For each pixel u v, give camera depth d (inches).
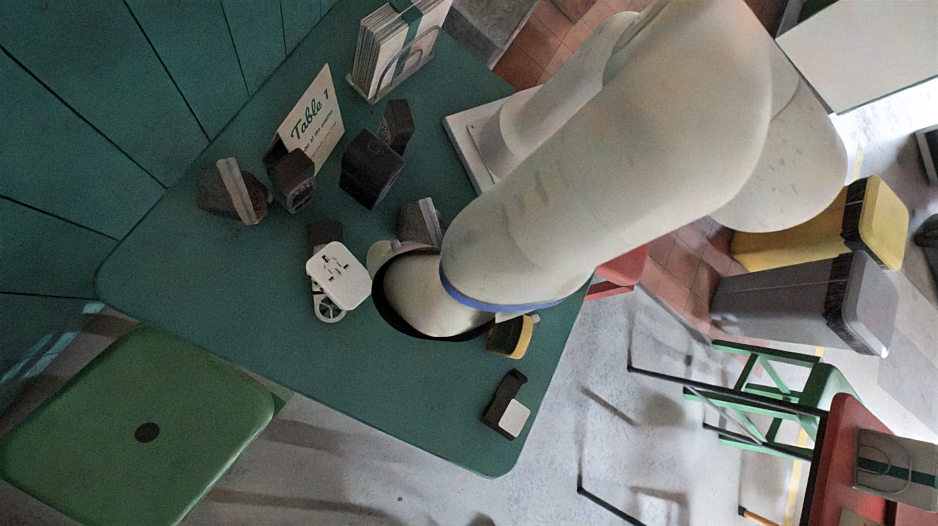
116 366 23.90
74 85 20.38
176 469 24.46
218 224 18.01
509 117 21.01
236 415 26.03
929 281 111.85
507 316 13.79
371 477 45.19
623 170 6.19
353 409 19.31
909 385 99.22
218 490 39.24
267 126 19.44
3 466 21.47
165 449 24.40
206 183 16.90
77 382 23.10
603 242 7.37
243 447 25.98
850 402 37.30
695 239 74.00
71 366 36.13
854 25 79.50
